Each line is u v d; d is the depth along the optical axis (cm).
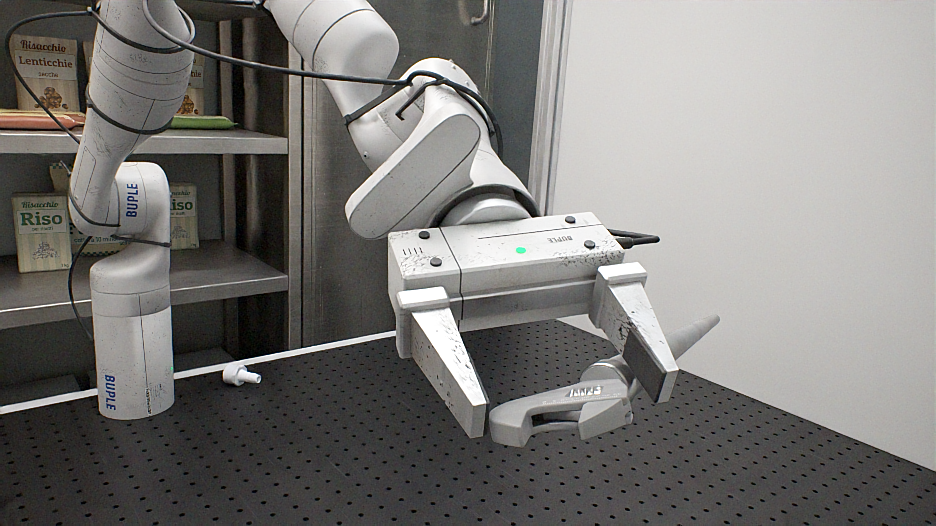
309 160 151.7
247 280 147.2
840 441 94.9
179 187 166.5
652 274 120.0
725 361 110.4
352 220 36.7
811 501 79.6
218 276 148.8
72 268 92.3
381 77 55.1
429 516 71.9
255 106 169.0
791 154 98.7
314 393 99.1
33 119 121.1
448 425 91.9
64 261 145.8
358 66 52.0
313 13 51.9
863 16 89.7
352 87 51.9
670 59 112.9
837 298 95.7
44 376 167.3
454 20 167.9
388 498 74.6
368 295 170.2
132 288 84.5
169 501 71.8
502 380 107.8
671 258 116.6
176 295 138.1
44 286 134.5
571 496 77.2
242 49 171.7
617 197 124.4
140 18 63.2
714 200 109.1
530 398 30.0
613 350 124.3
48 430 84.6
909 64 86.2
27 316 122.4
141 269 84.7
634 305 33.3
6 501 70.4
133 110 70.4
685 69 110.9
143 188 83.0
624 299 33.6
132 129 72.1
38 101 80.0
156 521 68.5
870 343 92.9
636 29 117.6
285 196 149.8
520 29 217.0
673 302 117.1
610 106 123.6
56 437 83.1
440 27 165.8
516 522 71.8
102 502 71.0
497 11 175.4
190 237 170.7
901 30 86.5
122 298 84.4
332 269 161.9
